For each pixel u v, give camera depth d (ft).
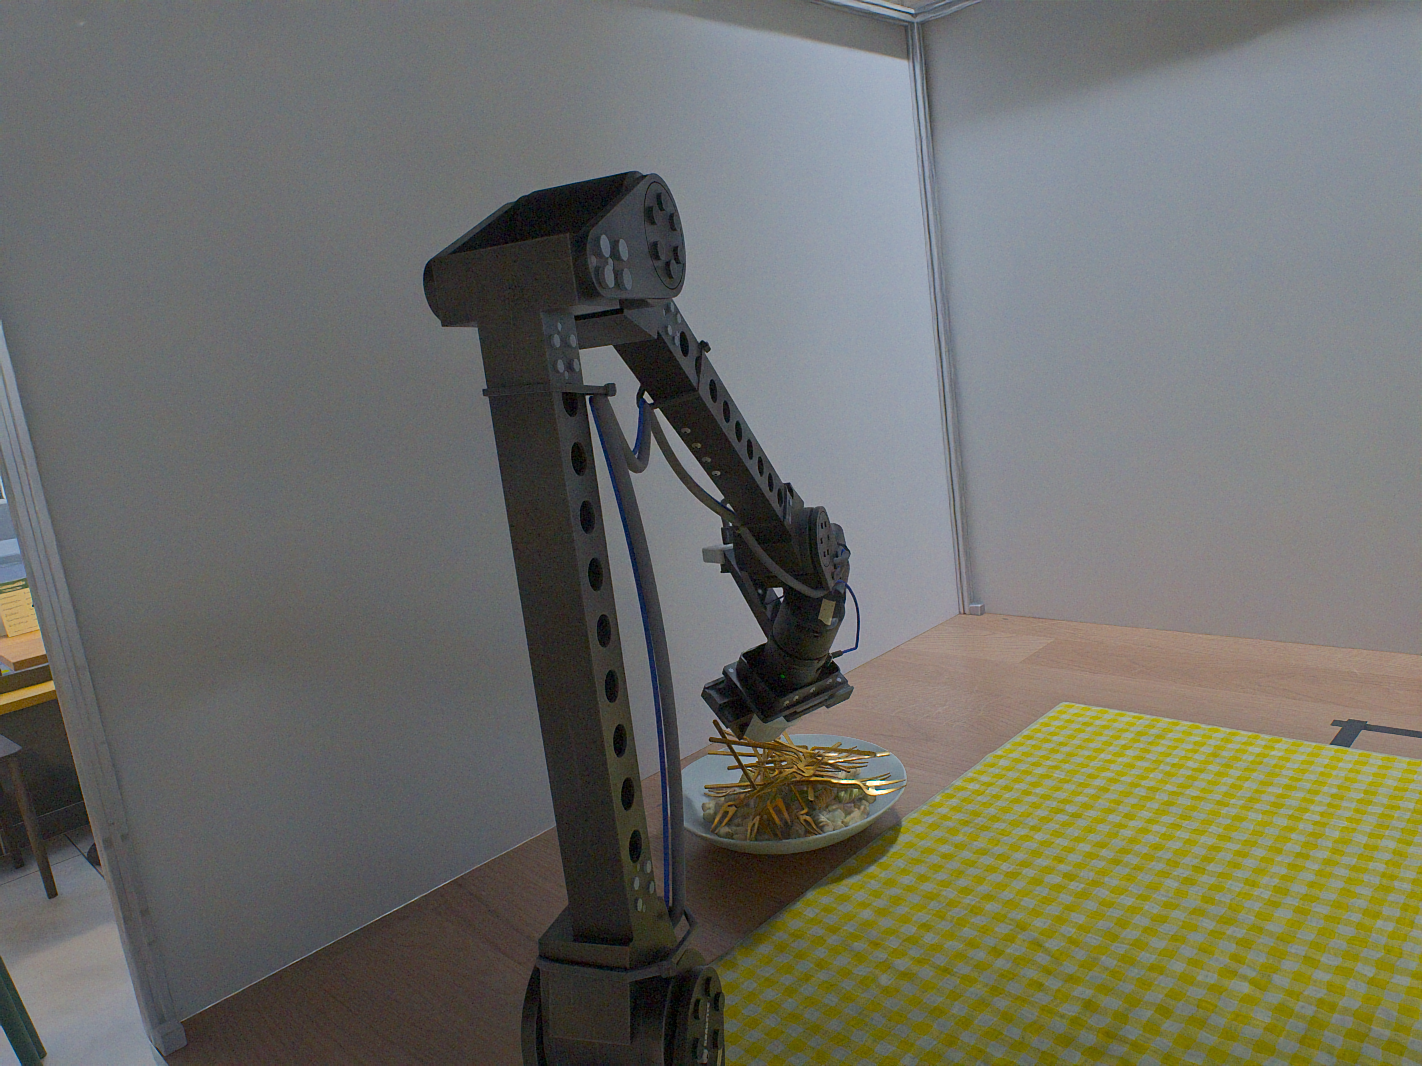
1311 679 3.973
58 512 2.461
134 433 2.577
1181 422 4.536
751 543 2.620
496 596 3.378
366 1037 2.524
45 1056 7.029
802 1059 2.237
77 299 2.477
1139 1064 2.085
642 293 1.541
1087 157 4.575
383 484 3.075
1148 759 3.469
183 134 2.640
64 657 2.423
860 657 4.878
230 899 2.780
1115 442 4.771
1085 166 4.590
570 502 1.431
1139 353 4.602
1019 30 4.666
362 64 2.988
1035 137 4.723
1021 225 4.865
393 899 3.136
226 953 2.776
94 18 2.484
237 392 2.758
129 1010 7.463
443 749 3.249
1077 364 4.819
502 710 3.408
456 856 3.294
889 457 5.008
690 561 4.030
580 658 1.467
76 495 2.487
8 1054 7.107
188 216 2.655
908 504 5.141
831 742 3.642
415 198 3.124
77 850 10.531
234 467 2.758
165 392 2.627
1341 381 4.058
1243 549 4.466
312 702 2.933
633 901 1.537
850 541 4.794
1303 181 4.000
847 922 2.740
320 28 2.893
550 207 1.607
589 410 3.640
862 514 4.857
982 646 4.925
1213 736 3.578
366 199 3.009
